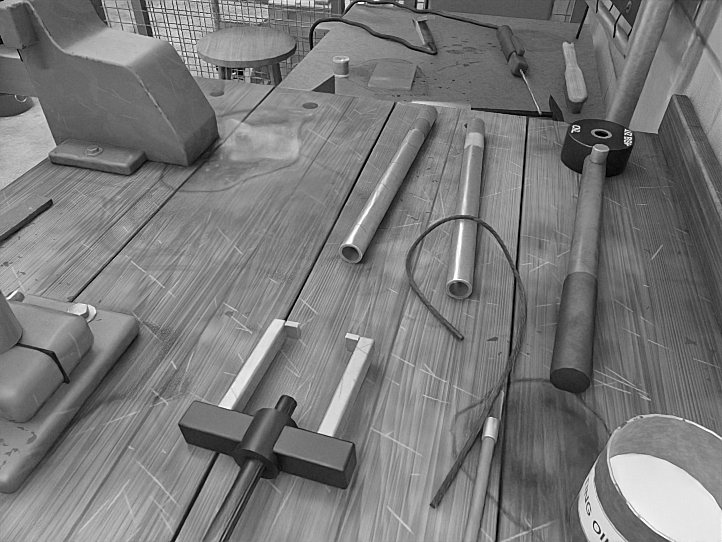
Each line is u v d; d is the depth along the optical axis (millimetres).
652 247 509
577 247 472
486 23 1295
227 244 504
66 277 467
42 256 487
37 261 482
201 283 464
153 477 333
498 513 327
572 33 1276
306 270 479
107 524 311
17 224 511
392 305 447
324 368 397
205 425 333
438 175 600
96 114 591
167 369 395
